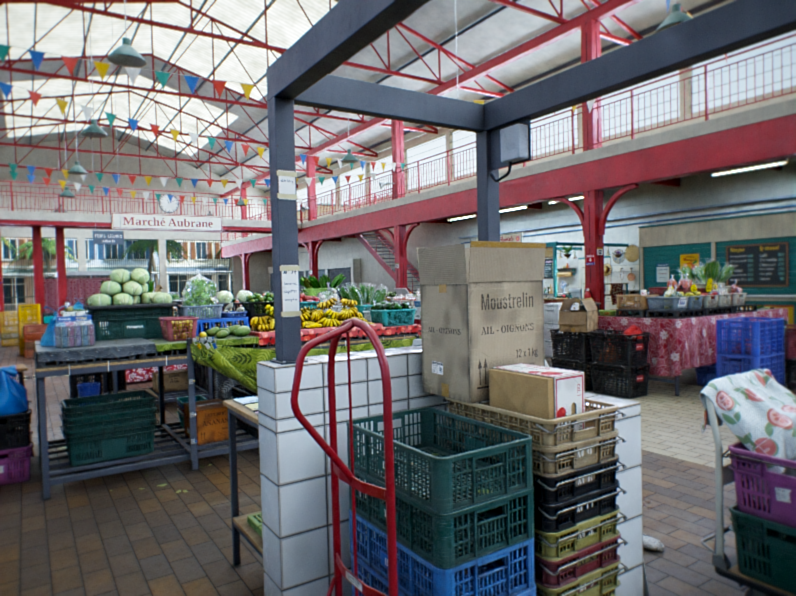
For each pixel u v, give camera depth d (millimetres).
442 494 1682
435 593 1707
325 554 2266
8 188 30884
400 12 1542
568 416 1958
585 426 2229
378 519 1993
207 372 6658
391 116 2510
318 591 2251
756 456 2144
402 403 2458
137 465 4044
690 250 12332
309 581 2234
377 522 1998
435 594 1707
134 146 34238
